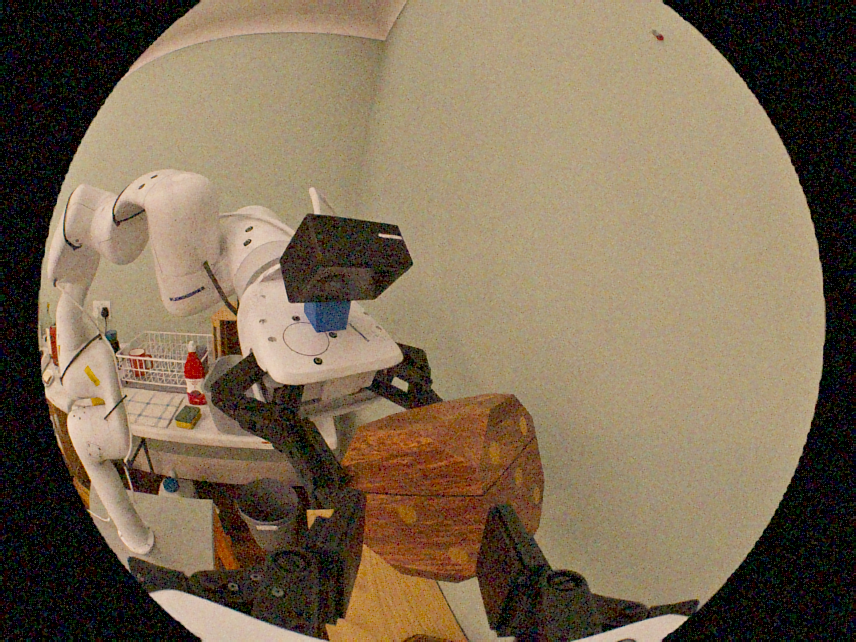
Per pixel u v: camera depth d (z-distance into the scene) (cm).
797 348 7.2
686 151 13.1
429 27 57.5
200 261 25.2
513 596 6.5
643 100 15.1
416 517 12.8
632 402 17.3
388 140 85.3
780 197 7.4
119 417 34.3
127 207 22.5
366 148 125.5
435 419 14.3
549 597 5.3
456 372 40.3
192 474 138.9
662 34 10.9
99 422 30.6
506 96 30.4
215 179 114.2
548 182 25.2
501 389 31.0
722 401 11.6
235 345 132.0
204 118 103.2
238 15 79.6
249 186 120.8
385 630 31.1
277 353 18.1
